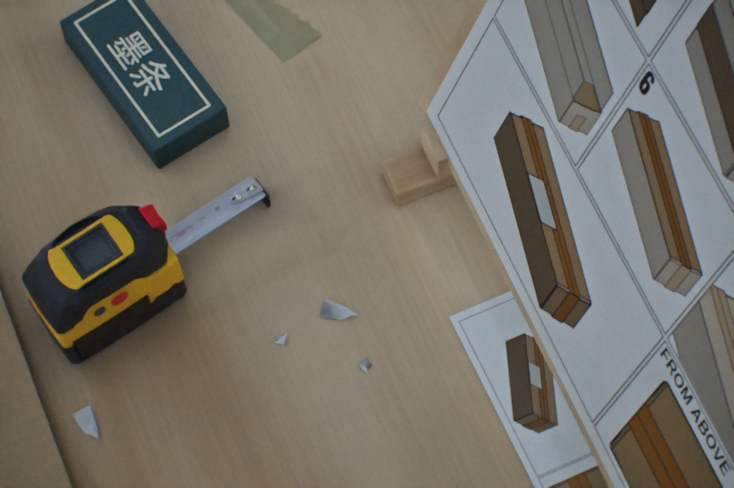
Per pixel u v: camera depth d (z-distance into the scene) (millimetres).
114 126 1130
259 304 1074
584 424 996
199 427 1042
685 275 903
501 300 1070
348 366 1055
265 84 1140
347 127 1125
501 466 1026
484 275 1078
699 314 898
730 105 855
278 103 1134
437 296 1073
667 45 887
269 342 1063
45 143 1126
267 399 1048
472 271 1079
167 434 1040
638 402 951
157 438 1039
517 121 1007
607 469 984
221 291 1079
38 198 1110
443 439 1034
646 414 947
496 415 1039
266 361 1058
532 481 1021
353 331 1065
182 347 1064
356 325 1066
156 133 1101
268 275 1082
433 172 1092
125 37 1132
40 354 1064
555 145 980
